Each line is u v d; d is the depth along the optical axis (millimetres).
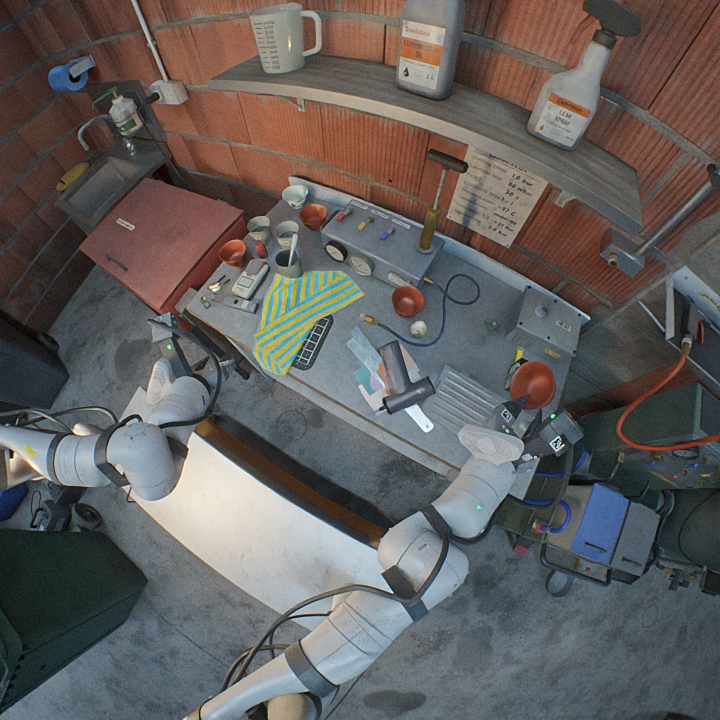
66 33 627
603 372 978
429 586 243
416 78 424
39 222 1396
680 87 250
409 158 747
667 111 295
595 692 981
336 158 872
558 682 1048
